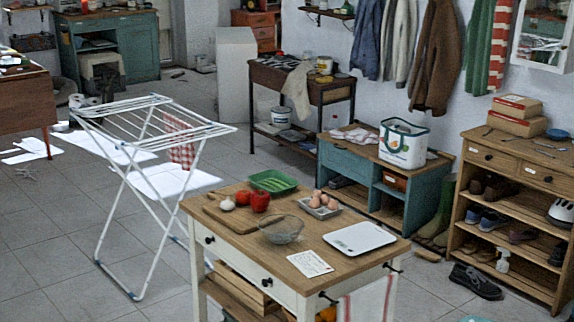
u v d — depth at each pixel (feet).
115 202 12.253
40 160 16.786
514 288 11.760
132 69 22.835
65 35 21.011
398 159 12.795
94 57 21.465
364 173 13.715
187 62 25.066
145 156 17.136
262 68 15.797
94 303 11.160
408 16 12.979
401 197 13.087
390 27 13.026
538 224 10.772
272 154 17.380
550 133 11.198
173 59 25.348
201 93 22.278
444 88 12.609
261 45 26.195
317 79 14.462
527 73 11.519
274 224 8.115
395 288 7.623
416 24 13.062
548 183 10.338
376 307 7.490
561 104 11.181
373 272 7.651
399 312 11.051
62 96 20.649
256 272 7.699
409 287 11.741
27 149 17.456
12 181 15.599
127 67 22.676
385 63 13.419
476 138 11.117
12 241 13.024
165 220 13.921
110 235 13.301
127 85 23.021
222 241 8.164
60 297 11.306
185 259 12.498
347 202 14.474
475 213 11.982
